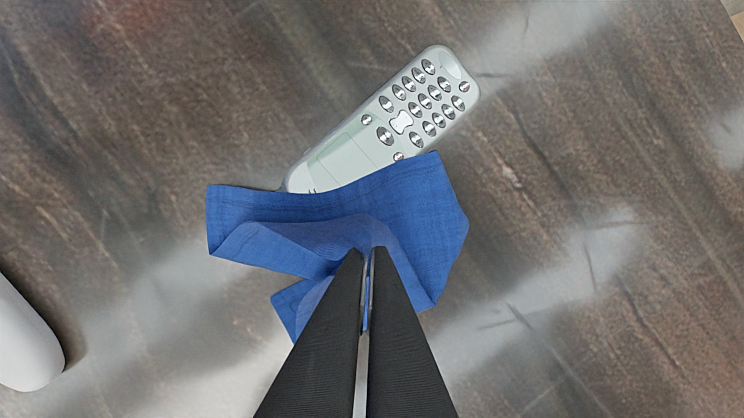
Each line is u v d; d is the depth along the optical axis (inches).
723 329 10.56
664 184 10.18
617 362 10.31
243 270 9.26
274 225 6.90
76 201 8.82
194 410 9.31
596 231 10.06
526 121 9.73
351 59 9.24
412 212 9.11
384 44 9.30
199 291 9.18
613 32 9.83
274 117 9.14
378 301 4.11
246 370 9.38
